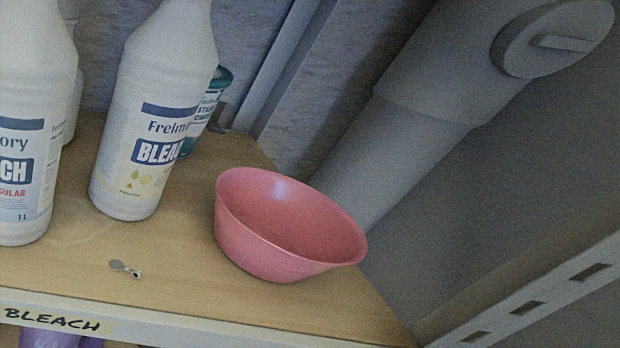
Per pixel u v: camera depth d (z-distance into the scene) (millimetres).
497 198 444
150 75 275
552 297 214
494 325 235
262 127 561
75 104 436
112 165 340
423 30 425
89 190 391
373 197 499
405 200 557
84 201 390
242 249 314
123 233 355
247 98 564
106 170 349
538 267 230
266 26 511
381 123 468
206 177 461
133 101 296
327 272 345
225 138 563
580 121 384
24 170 267
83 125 541
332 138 608
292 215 369
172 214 390
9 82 222
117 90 313
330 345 281
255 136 576
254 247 299
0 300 282
